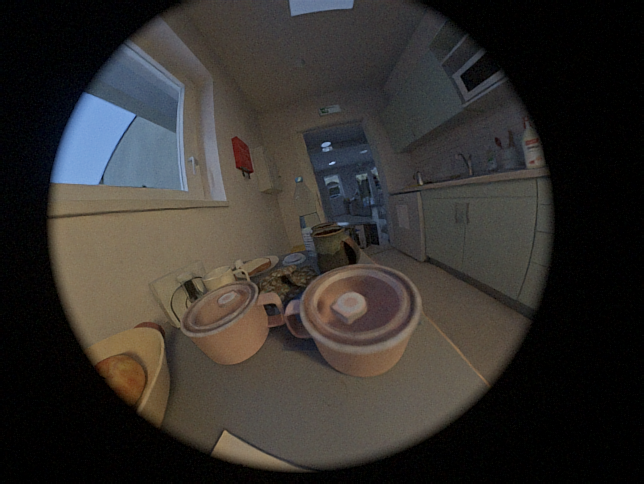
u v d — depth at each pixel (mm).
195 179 592
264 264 433
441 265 840
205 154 616
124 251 157
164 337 129
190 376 81
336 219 6022
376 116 1379
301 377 91
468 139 566
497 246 318
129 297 139
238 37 468
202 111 579
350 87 1304
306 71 995
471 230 496
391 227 1653
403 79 882
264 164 1099
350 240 262
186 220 368
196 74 462
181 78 408
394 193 1484
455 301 496
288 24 446
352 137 3383
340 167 6674
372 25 423
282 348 134
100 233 111
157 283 168
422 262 1067
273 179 1170
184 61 339
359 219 4503
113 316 92
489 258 367
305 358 115
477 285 456
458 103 401
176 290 199
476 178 392
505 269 260
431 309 557
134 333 80
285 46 654
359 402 53
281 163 1634
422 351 73
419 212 978
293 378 90
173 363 93
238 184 790
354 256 295
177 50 256
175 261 291
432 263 964
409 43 501
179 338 146
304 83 1179
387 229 1880
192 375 83
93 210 96
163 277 189
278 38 562
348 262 267
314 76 1083
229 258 553
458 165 763
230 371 99
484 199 379
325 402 60
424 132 828
